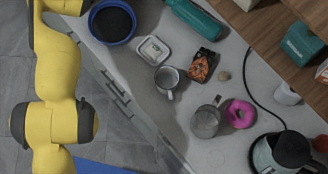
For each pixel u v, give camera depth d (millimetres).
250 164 1607
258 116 1678
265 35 1334
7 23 2748
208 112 1677
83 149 2543
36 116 1172
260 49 1322
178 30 1770
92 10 1766
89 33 1763
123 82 1710
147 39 1748
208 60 1688
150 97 1694
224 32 1769
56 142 1196
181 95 1697
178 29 1771
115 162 2524
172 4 1742
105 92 2635
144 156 2535
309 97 1283
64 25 2071
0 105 2609
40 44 1229
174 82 1708
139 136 2566
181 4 1721
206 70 1685
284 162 1412
